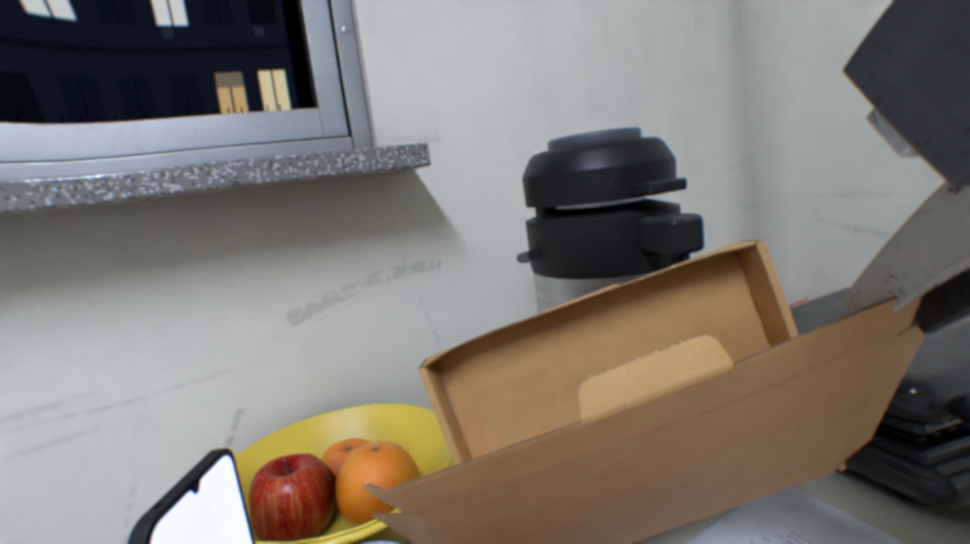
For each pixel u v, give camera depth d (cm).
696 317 35.7
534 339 36.4
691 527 40.9
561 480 23.9
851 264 74.7
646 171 40.8
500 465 21.7
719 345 20.5
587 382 20.8
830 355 21.7
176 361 53.3
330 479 46.1
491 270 68.2
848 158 72.4
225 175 45.0
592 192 40.9
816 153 76.5
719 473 28.1
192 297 53.5
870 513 40.3
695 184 82.4
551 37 68.9
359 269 60.7
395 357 63.5
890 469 40.3
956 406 37.9
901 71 13.9
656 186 38.8
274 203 56.1
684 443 24.1
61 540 50.9
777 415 24.5
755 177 86.8
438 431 52.5
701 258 32.9
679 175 80.8
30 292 47.7
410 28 60.7
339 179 58.8
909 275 19.5
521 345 36.5
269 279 56.6
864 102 69.3
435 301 65.1
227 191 52.8
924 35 13.4
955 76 12.7
